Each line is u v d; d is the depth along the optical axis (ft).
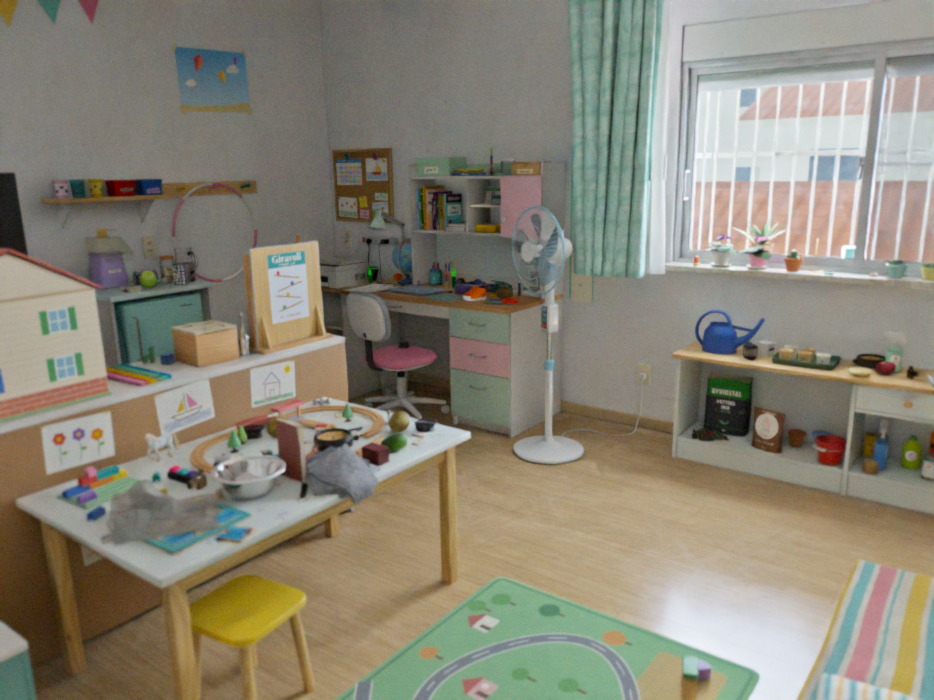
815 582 8.936
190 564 5.866
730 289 12.733
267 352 9.484
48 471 7.361
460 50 14.998
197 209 15.219
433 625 8.221
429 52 15.461
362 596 8.820
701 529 10.274
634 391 14.227
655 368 13.868
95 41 13.180
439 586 9.000
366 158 17.050
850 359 11.822
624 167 12.001
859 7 10.832
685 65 12.532
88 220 13.505
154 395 8.164
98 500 6.972
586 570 9.293
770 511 10.763
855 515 10.595
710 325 12.300
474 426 14.448
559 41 13.678
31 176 12.647
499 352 13.512
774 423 11.843
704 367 13.138
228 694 7.213
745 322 12.695
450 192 15.653
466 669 7.486
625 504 11.068
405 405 14.786
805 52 11.420
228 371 8.891
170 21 14.225
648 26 11.292
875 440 11.240
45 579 7.484
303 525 6.989
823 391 12.022
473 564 9.482
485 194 15.051
